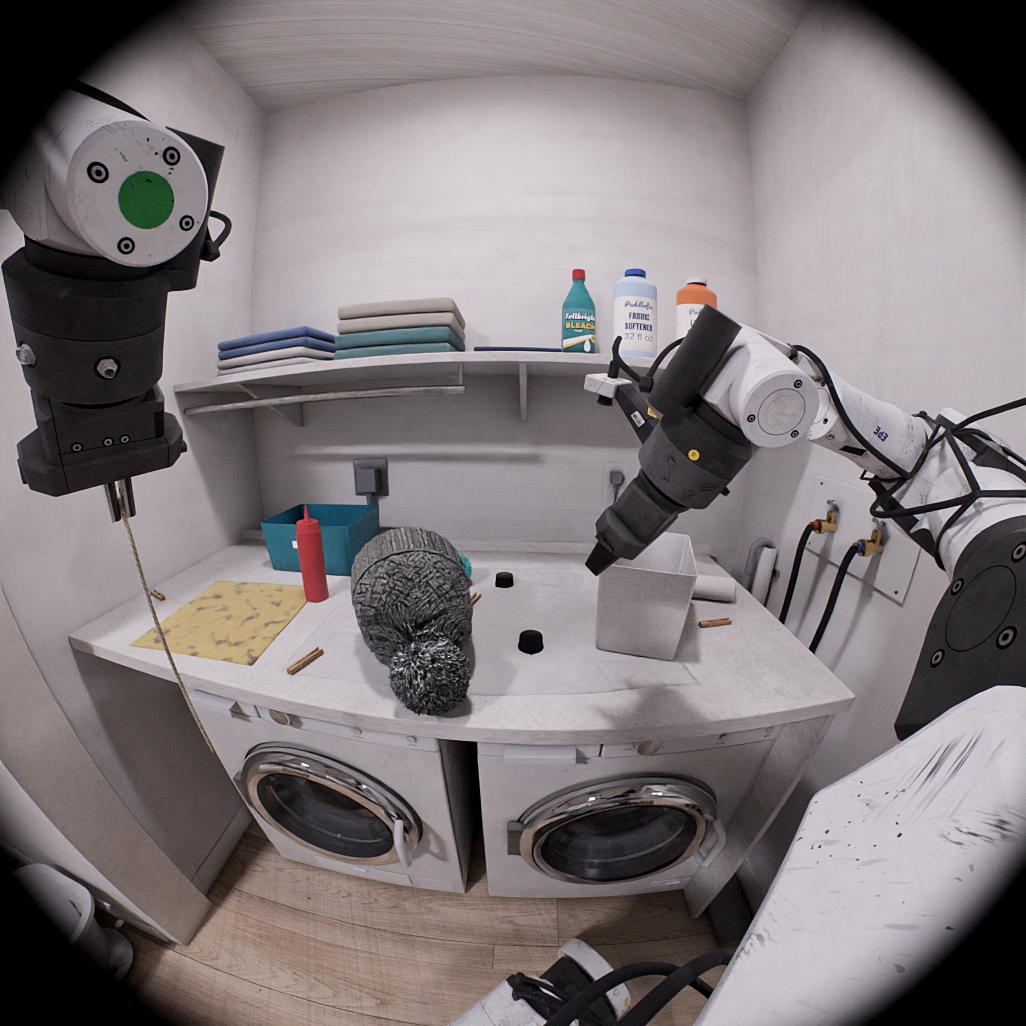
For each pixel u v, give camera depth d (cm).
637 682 52.0
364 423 109.5
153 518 71.4
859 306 55.8
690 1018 46.5
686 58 64.1
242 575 82.0
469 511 115.7
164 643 25.8
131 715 59.3
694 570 54.1
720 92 73.5
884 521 52.2
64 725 41.3
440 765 61.1
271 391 91.6
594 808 57.1
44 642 42.6
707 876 68.2
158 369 18.2
